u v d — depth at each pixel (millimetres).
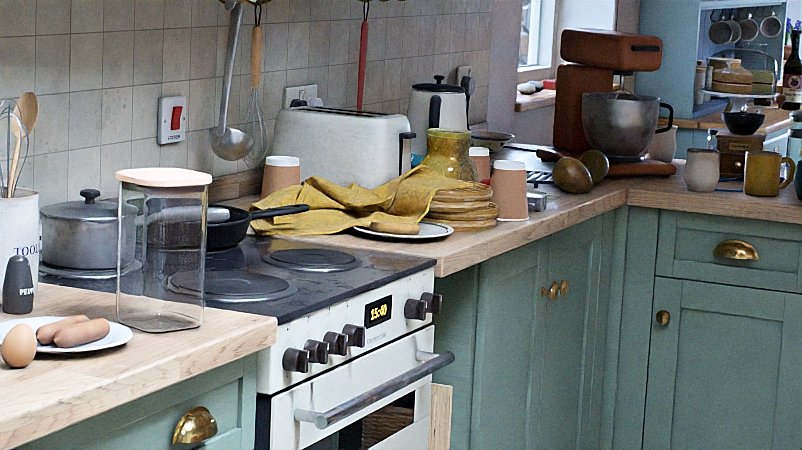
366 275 2888
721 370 4063
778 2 7271
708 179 4029
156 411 2299
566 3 5961
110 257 2781
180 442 2381
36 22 2928
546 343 3741
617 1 5904
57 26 2984
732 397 4060
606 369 4157
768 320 4003
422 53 4416
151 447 2313
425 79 4451
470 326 3379
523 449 3704
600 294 4063
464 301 3377
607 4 5904
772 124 6070
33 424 1995
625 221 4092
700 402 4093
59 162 3033
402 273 2936
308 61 3849
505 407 3571
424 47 4423
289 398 2596
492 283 3400
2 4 2840
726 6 6472
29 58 2922
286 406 2590
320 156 3481
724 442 4081
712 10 7024
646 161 4292
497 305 3439
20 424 1972
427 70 4457
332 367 2775
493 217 3383
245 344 2439
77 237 2760
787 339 3983
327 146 3471
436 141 3549
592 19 5932
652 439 4143
